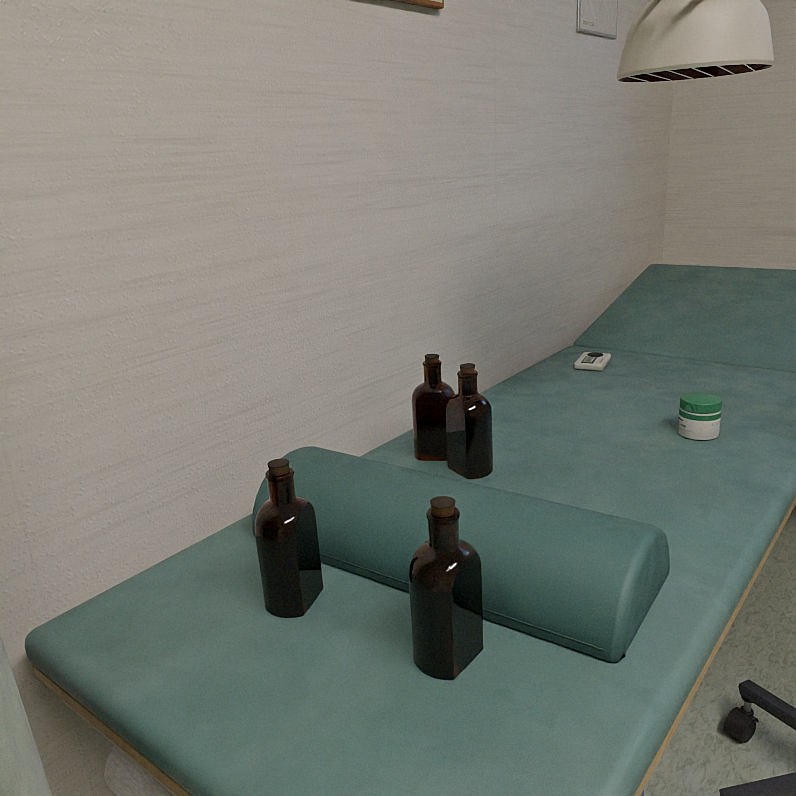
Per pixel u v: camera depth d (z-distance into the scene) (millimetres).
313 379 1150
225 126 942
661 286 1976
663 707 631
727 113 2109
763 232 2141
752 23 864
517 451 1172
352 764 587
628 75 934
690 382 1449
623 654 679
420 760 586
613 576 686
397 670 691
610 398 1388
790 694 1455
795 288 1803
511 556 741
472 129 1385
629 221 2080
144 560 952
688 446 1150
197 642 750
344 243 1155
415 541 801
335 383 1193
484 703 642
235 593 832
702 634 718
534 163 1594
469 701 646
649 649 697
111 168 829
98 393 862
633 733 601
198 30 888
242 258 999
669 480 1039
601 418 1290
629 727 606
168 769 621
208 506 1023
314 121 1062
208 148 927
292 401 1121
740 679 1503
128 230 858
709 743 1350
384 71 1164
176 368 943
